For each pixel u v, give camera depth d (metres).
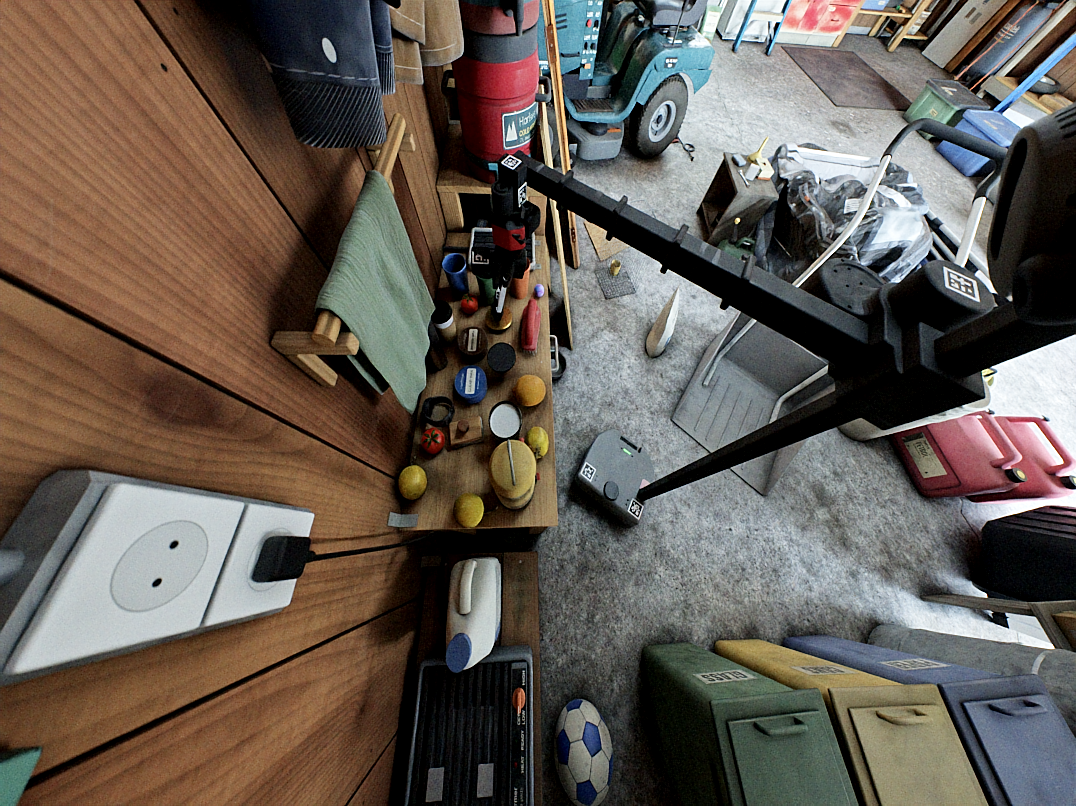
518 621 0.742
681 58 2.023
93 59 0.180
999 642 0.901
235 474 0.267
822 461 1.479
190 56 0.232
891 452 1.522
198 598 0.207
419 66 0.500
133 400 0.198
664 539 1.283
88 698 0.177
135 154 0.199
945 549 1.335
